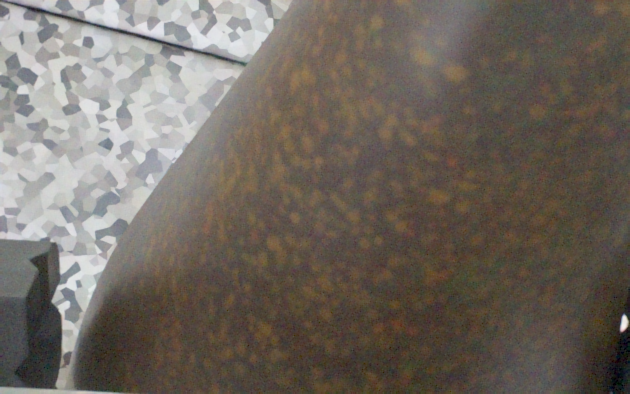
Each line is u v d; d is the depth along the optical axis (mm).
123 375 135
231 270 122
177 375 128
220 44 234
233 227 121
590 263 120
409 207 112
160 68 233
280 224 117
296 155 115
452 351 118
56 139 233
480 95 106
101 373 140
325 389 119
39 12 230
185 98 234
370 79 108
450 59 105
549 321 121
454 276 115
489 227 113
